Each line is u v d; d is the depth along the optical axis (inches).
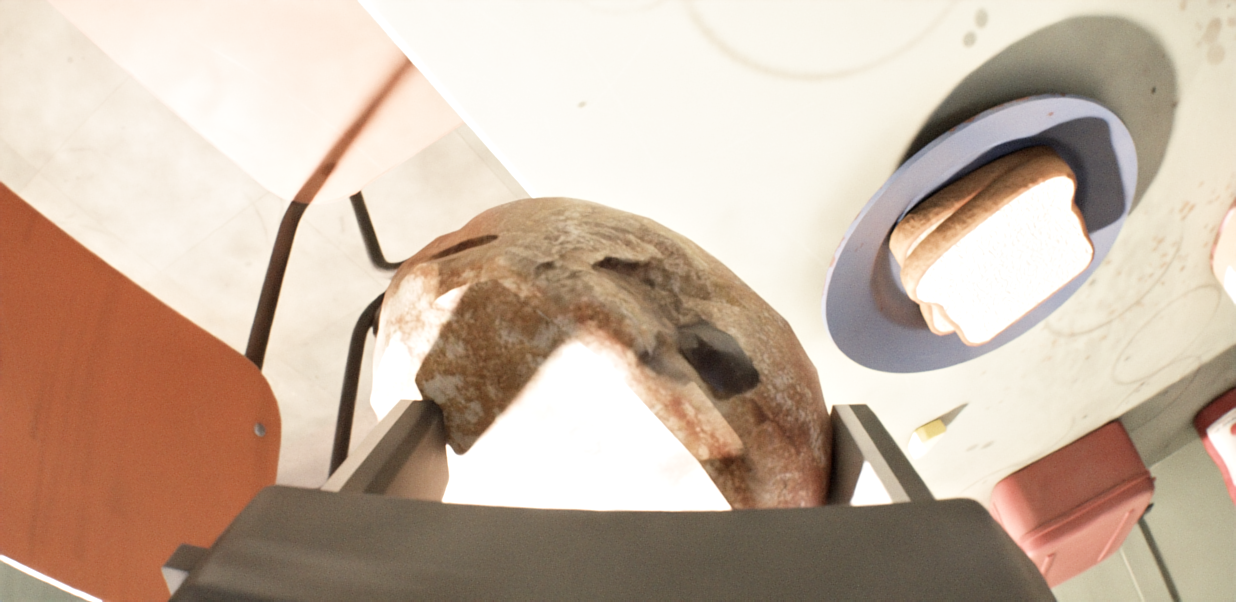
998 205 12.26
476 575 3.06
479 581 3.02
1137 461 22.27
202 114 22.39
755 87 11.36
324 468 68.92
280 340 55.83
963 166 12.96
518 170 11.76
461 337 5.65
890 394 18.37
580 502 5.71
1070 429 23.12
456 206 49.80
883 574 2.93
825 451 5.37
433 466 5.79
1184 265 17.42
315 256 50.69
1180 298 18.67
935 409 19.49
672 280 5.62
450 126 24.53
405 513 3.49
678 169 12.24
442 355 5.84
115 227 45.73
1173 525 28.30
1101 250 14.70
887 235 13.83
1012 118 11.65
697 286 5.67
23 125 38.80
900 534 3.19
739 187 12.71
